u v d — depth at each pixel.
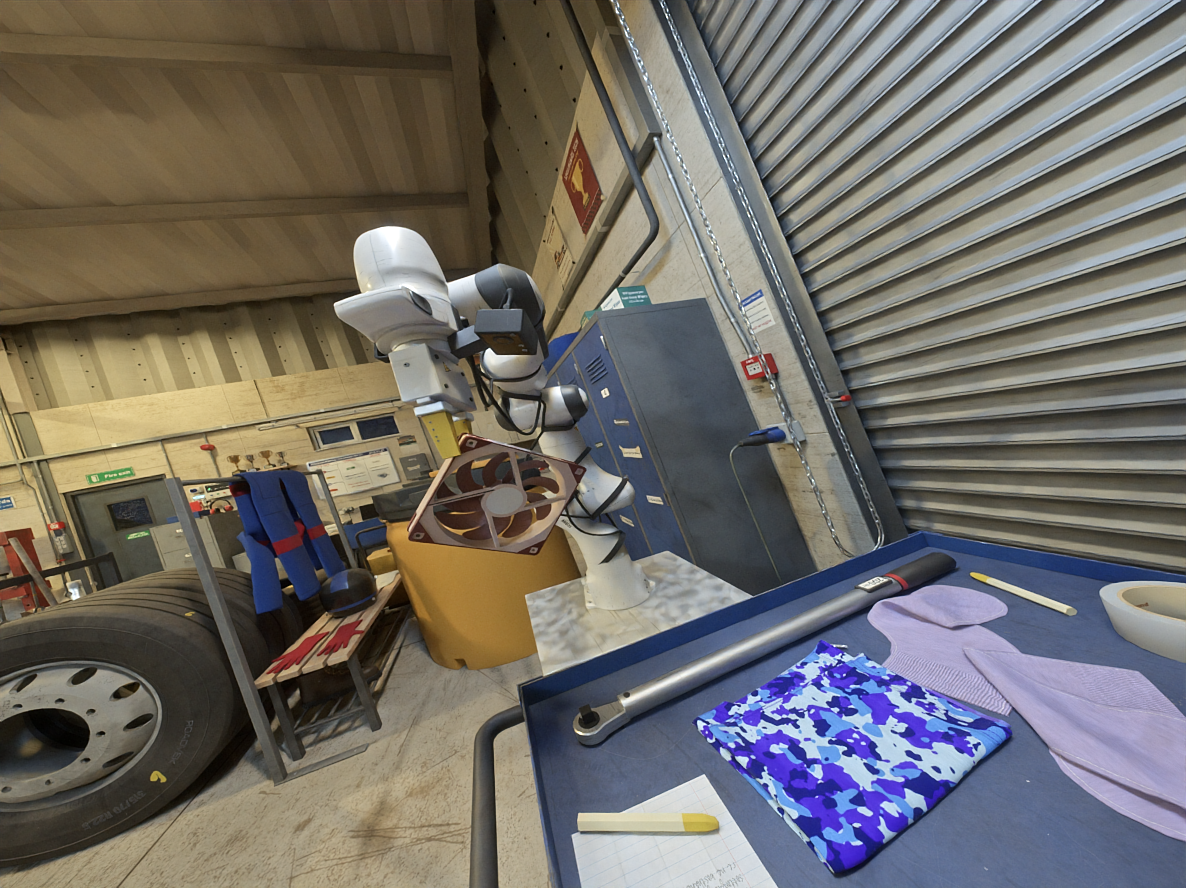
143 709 1.285
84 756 1.203
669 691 0.417
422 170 3.511
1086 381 0.665
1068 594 0.456
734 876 0.254
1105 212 0.590
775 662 0.450
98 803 1.218
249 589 1.749
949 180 0.735
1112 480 0.682
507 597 1.772
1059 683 0.340
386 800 1.143
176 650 1.308
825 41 0.837
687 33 1.116
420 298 0.329
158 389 4.189
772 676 0.428
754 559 1.278
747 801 0.300
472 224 4.060
